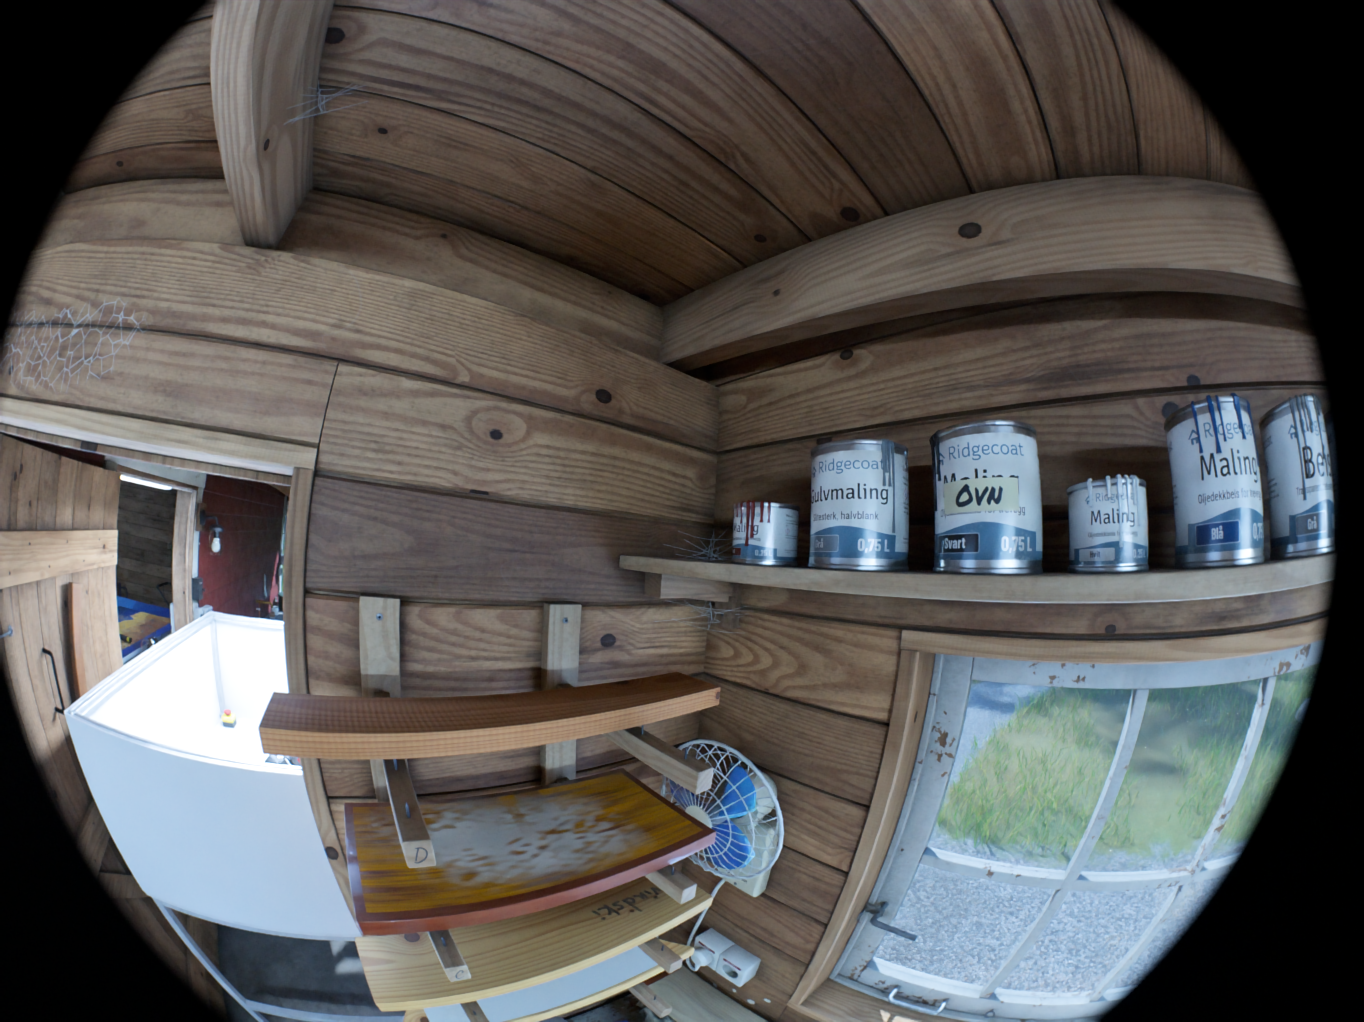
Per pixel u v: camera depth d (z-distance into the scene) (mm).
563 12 158
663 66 222
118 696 309
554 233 497
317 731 181
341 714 215
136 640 1106
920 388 438
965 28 93
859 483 343
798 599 546
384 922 137
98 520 402
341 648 335
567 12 158
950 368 407
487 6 137
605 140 323
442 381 431
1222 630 106
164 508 2343
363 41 128
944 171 265
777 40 176
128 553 1892
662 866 287
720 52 200
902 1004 226
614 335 616
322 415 335
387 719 232
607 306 610
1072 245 198
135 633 1166
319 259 314
